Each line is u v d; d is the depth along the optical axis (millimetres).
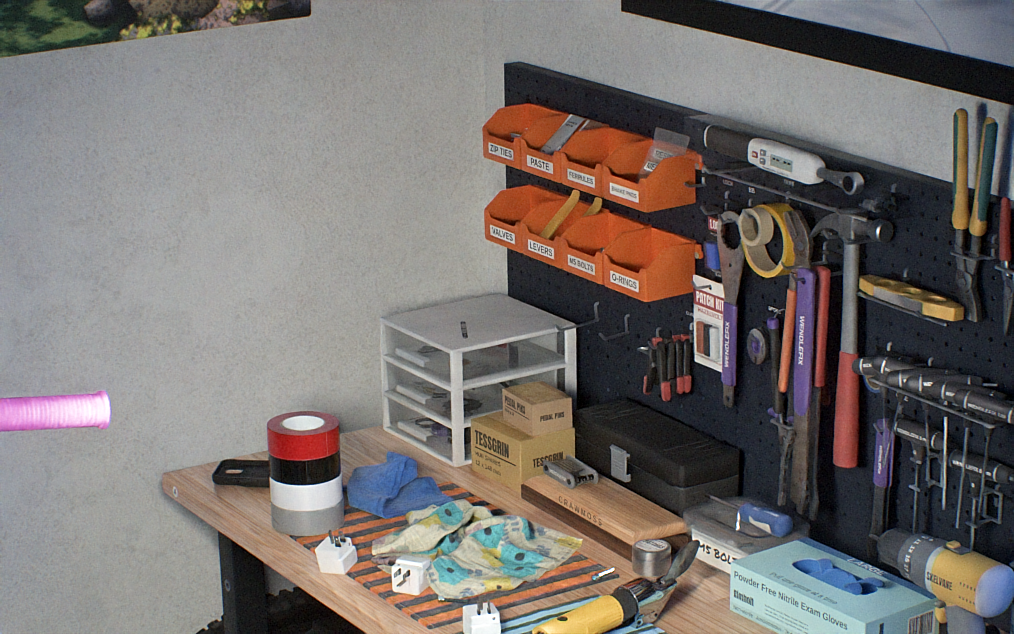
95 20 3275
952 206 2802
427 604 2957
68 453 3455
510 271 3672
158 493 3555
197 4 3356
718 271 3194
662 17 3233
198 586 3633
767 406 3181
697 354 3251
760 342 3118
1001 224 2700
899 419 2893
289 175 3548
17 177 3305
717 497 3215
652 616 2895
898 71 2848
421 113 3649
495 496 3320
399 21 3587
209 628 3632
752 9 3074
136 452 3518
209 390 3561
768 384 3170
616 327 3453
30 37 3227
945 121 2830
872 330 2969
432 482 3320
